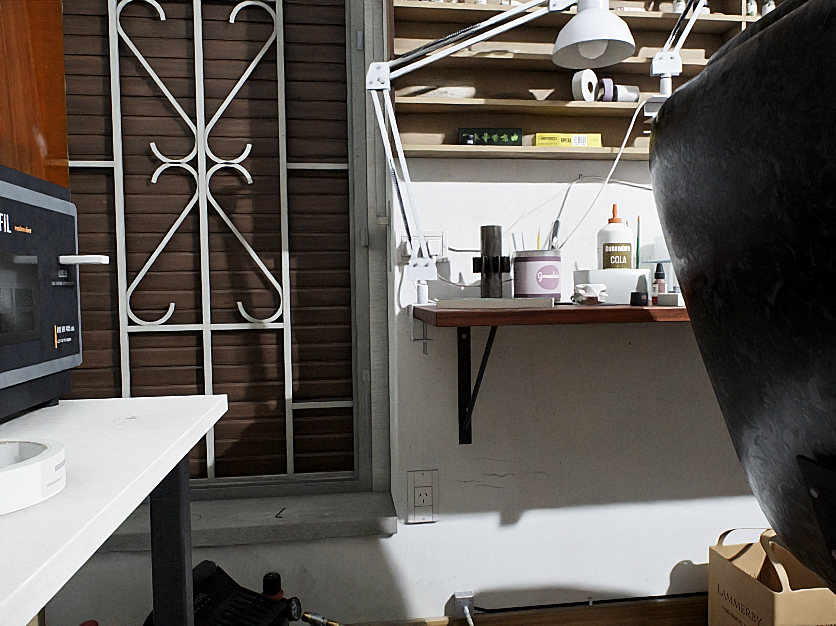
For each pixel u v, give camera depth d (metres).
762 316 0.714
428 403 1.413
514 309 1.004
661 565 1.503
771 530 1.347
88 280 1.527
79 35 1.505
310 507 1.467
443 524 1.429
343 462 1.626
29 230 0.557
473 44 1.254
